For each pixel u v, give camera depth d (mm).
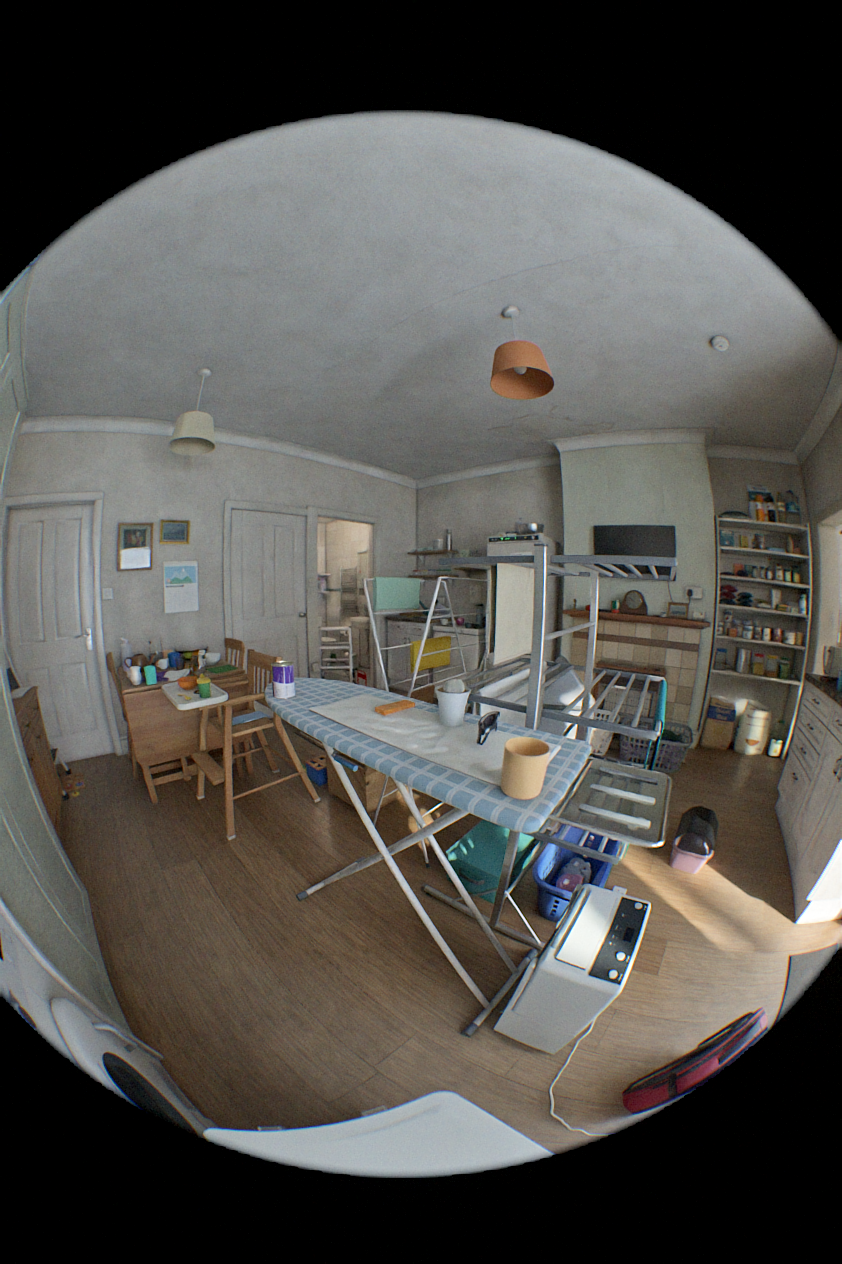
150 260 515
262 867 1340
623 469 2425
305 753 2579
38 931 272
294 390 2001
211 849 1399
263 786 1685
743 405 1223
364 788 1775
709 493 1940
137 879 1059
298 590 3357
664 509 2250
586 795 540
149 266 549
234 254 685
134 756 1870
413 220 627
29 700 1076
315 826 1701
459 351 1594
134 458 1988
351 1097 341
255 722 1783
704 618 2040
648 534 2321
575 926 563
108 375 1208
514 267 851
